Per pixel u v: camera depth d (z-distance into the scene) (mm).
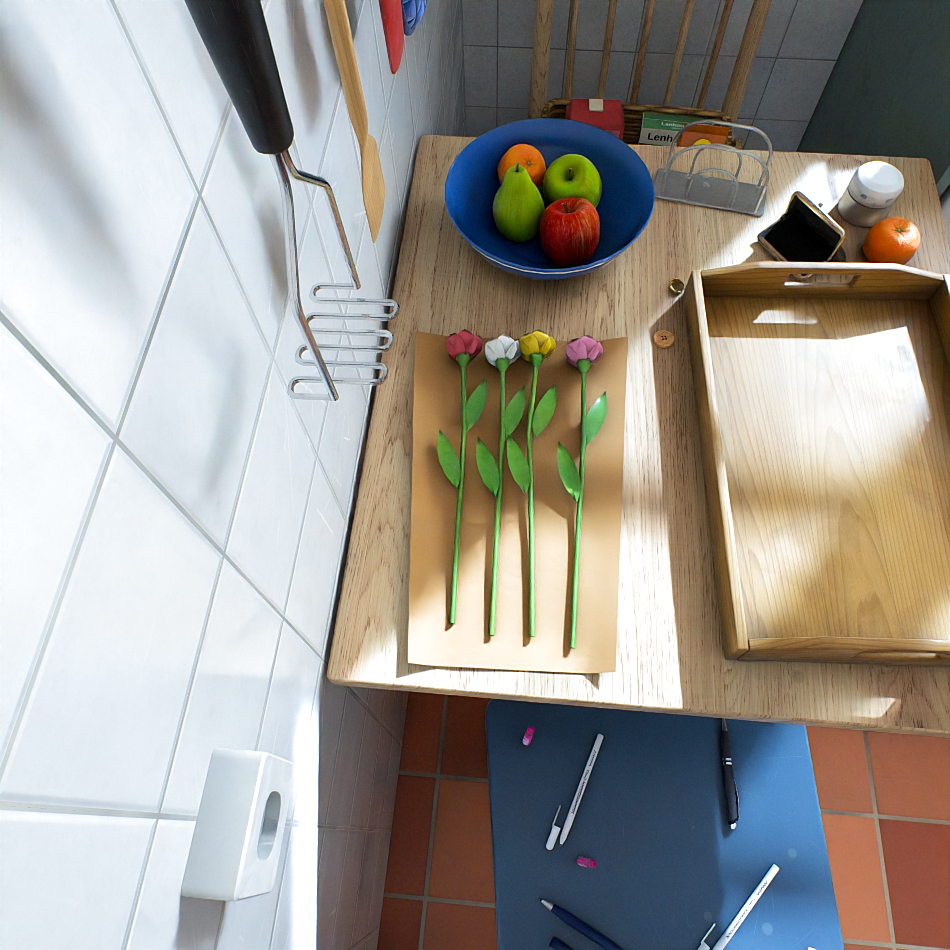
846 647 675
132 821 371
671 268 954
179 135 370
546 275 876
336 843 869
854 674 725
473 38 1605
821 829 925
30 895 292
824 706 712
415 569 766
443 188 1023
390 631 750
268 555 551
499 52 1628
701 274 893
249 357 485
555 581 768
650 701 716
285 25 508
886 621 738
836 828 1333
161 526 380
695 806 938
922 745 1392
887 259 922
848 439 830
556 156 998
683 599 761
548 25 1328
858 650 679
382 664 736
